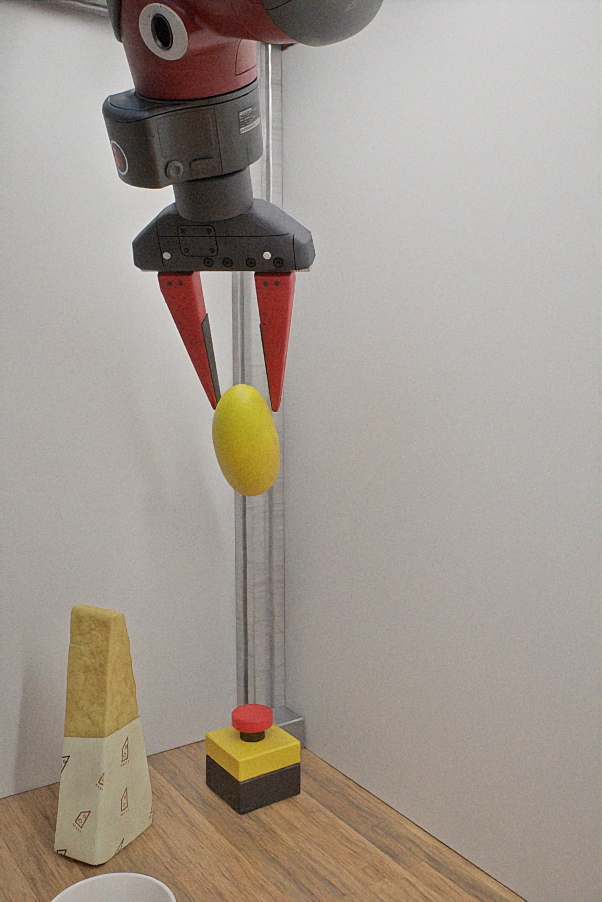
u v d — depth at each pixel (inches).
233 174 23.71
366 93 29.94
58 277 31.60
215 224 24.76
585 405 23.28
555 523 24.43
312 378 33.95
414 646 29.98
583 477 23.51
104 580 33.84
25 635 32.30
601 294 22.61
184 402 34.97
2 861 28.54
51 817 31.17
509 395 25.51
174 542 35.38
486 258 25.87
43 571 32.43
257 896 26.71
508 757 26.62
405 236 28.81
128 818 29.36
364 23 18.63
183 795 32.65
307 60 32.68
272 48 33.75
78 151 31.52
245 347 34.99
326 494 33.74
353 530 32.44
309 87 32.70
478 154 25.83
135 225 33.03
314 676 35.41
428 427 28.55
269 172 34.34
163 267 25.94
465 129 26.19
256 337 34.71
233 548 36.98
